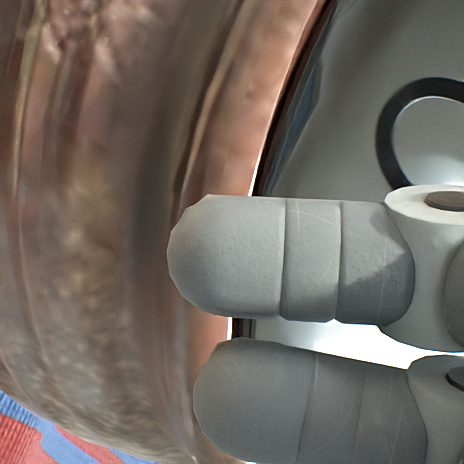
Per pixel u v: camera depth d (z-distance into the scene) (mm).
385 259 141
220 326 207
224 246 143
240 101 194
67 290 223
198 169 197
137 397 238
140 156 209
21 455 500
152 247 210
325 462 144
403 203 145
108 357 230
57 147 213
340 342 244
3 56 215
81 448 572
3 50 215
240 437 145
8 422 496
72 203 214
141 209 211
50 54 210
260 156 198
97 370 233
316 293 143
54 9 209
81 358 232
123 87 206
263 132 196
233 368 145
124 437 251
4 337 239
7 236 224
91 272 219
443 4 225
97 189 212
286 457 145
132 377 233
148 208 209
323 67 203
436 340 143
